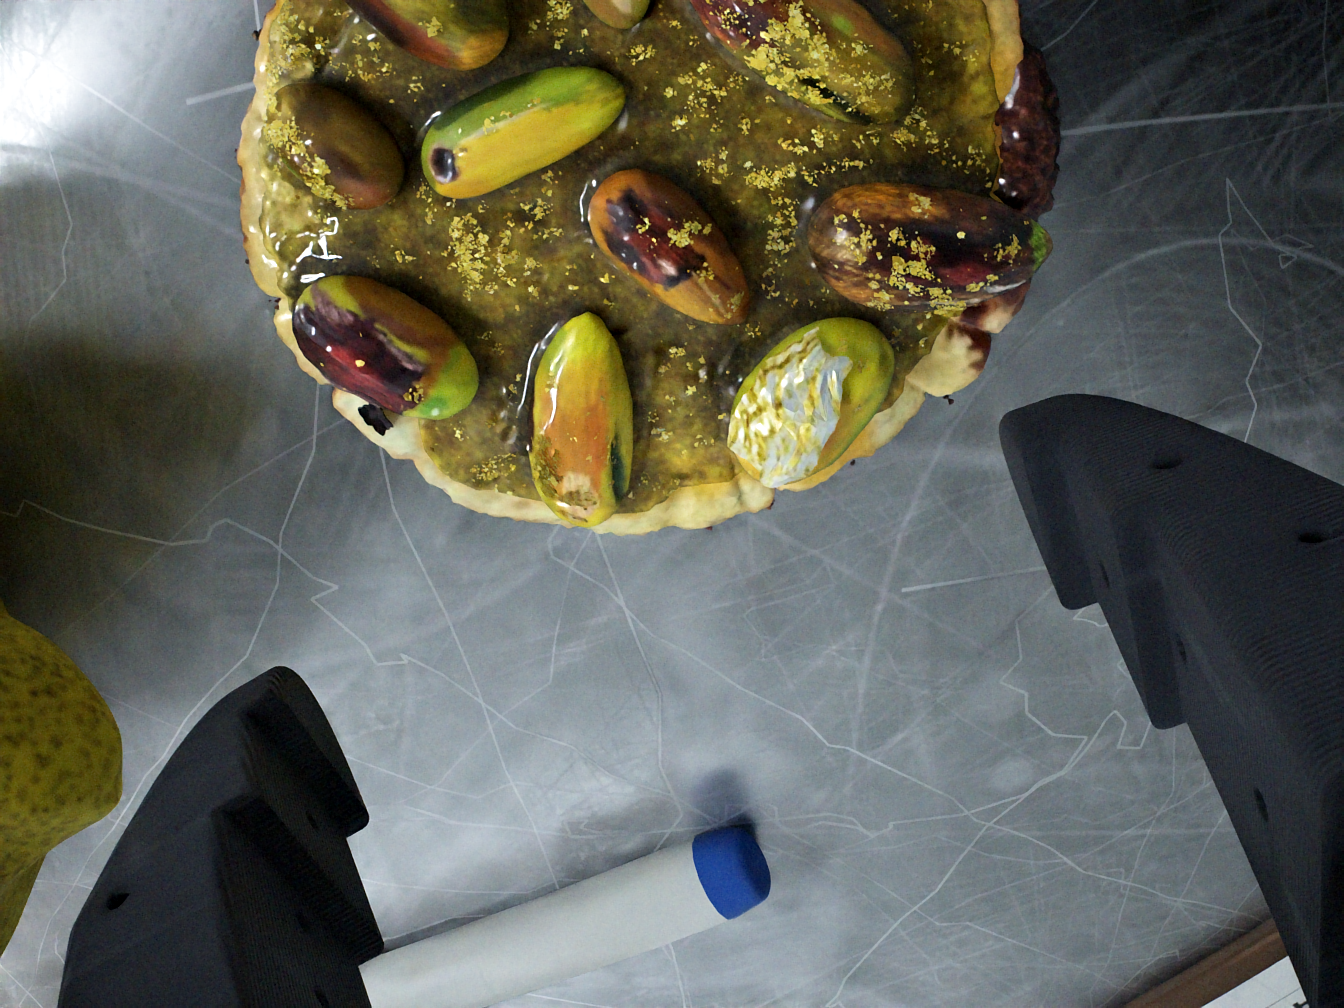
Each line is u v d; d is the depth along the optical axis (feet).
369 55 0.295
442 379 0.327
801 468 0.344
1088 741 0.503
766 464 0.344
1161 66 0.355
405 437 0.359
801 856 0.528
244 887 0.182
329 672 0.462
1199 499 0.171
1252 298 0.399
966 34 0.304
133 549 0.428
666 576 0.446
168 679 0.460
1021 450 0.209
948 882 0.544
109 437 0.403
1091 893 0.558
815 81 0.293
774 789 0.505
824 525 0.438
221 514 0.422
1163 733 0.504
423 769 0.490
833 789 0.507
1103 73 0.356
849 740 0.493
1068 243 0.386
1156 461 0.185
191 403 0.399
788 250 0.331
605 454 0.349
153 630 0.447
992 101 0.314
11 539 0.422
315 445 0.410
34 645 0.318
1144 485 0.179
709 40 0.298
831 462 0.352
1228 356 0.410
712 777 0.499
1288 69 0.355
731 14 0.282
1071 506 0.214
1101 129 0.366
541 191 0.318
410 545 0.433
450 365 0.328
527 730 0.481
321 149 0.292
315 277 0.327
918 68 0.306
